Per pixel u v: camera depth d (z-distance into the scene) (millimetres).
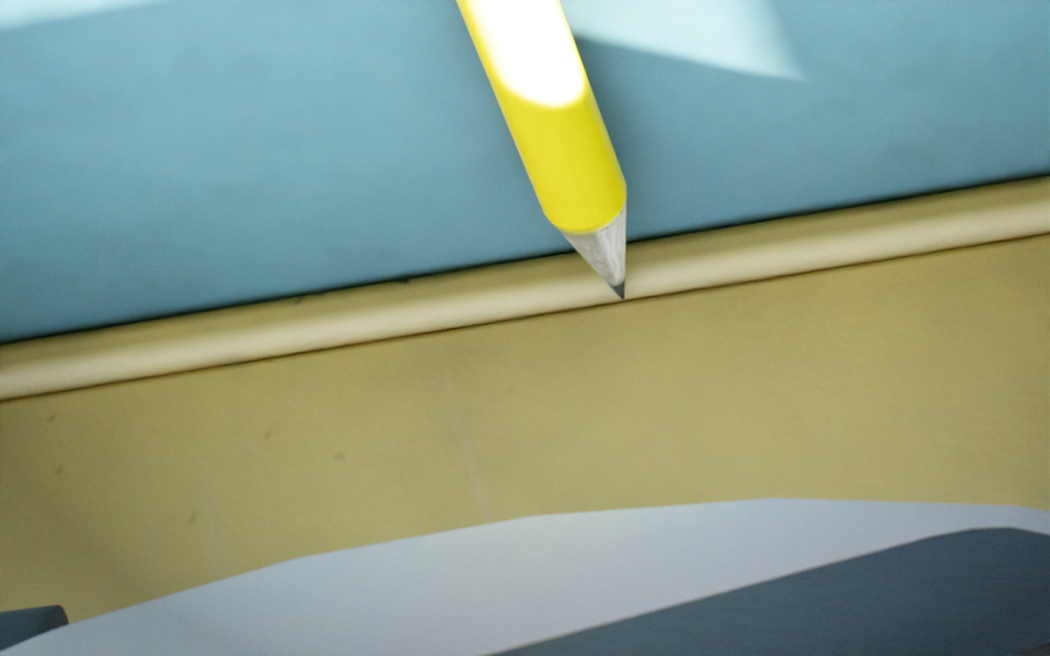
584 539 59
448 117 209
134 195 213
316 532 212
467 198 217
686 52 205
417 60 203
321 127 209
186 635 57
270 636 56
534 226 221
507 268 223
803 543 58
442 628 54
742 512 61
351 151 211
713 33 203
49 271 221
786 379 214
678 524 60
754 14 202
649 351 218
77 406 224
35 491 219
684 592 55
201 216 216
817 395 213
